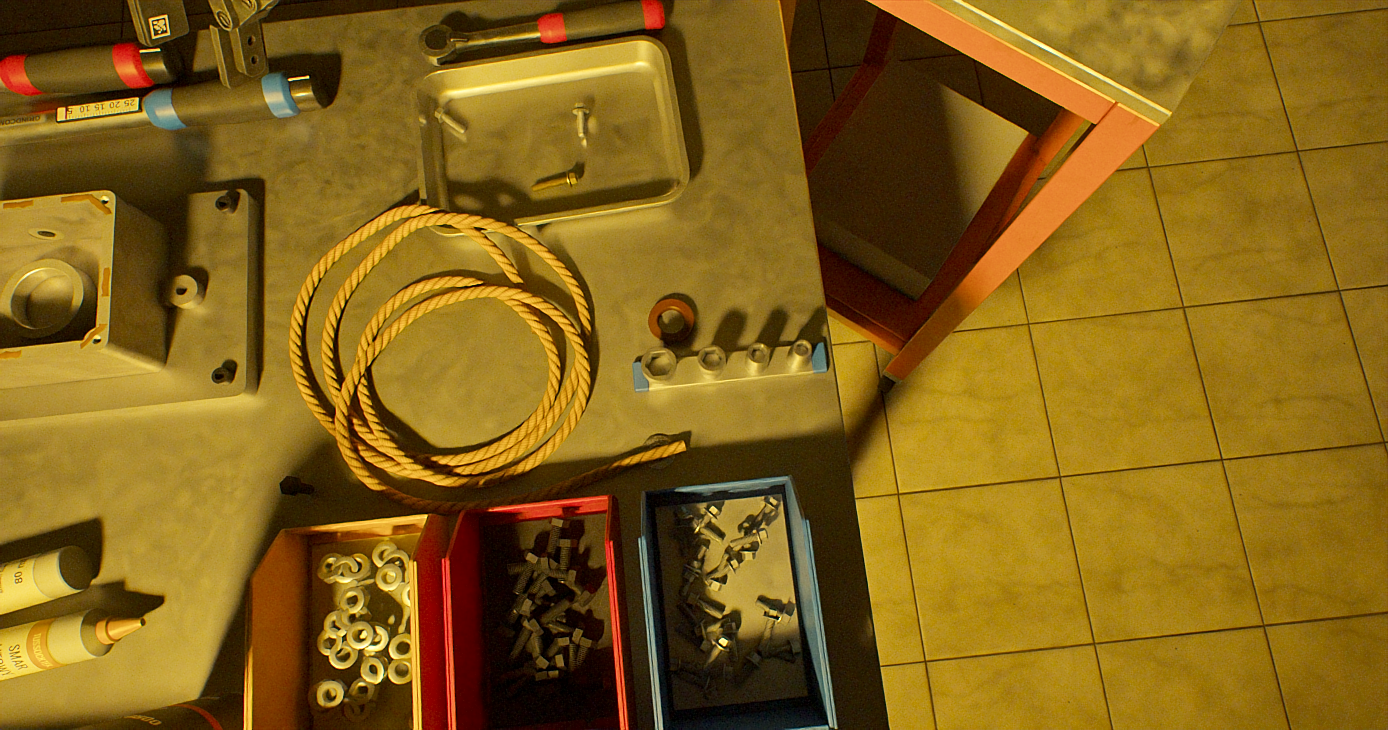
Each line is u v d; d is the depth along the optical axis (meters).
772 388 0.600
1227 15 0.614
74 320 0.587
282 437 0.602
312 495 0.592
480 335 0.615
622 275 0.622
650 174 0.639
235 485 0.595
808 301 0.614
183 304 0.599
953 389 1.513
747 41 0.664
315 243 0.635
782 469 0.587
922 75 1.299
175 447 0.602
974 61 1.661
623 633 0.526
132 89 0.669
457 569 0.519
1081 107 0.645
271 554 0.530
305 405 0.607
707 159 0.642
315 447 0.600
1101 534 1.448
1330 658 1.393
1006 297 1.549
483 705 0.543
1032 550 1.446
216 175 0.650
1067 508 1.461
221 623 0.574
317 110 0.660
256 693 0.495
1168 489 1.462
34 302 0.604
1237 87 1.631
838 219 1.249
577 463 0.592
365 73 0.667
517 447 0.587
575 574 0.549
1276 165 1.593
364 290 0.625
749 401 0.598
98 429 0.607
